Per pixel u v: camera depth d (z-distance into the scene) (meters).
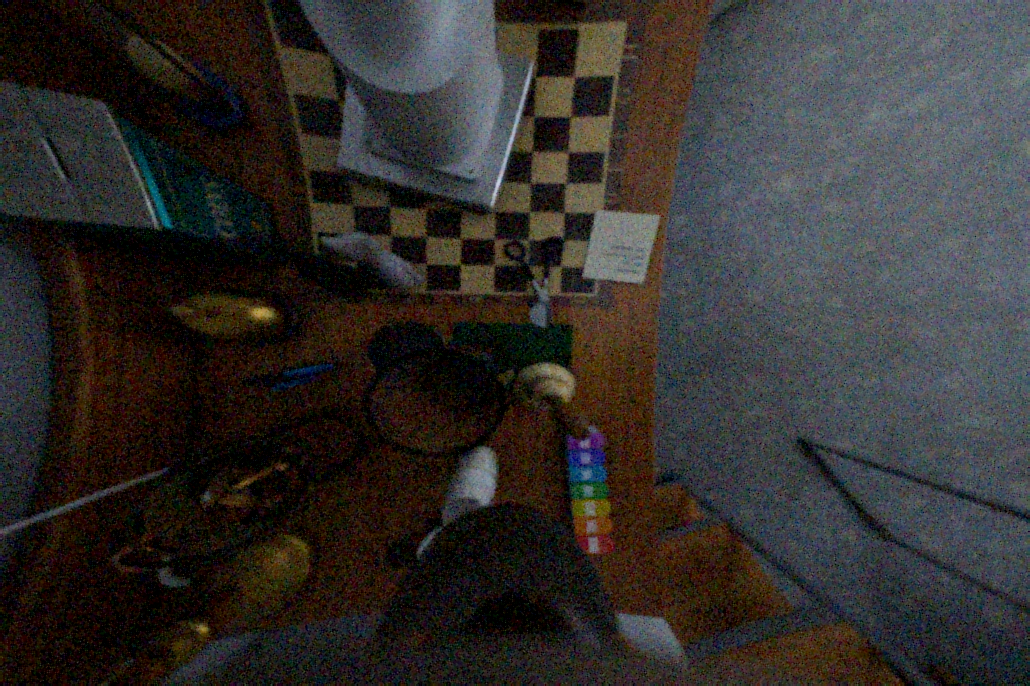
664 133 0.307
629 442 0.323
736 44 1.018
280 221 0.307
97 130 0.217
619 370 0.319
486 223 0.309
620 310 0.315
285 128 0.303
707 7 0.303
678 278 1.050
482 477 0.254
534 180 0.307
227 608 0.279
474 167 0.284
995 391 1.079
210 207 0.253
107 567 0.289
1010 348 1.072
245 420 0.317
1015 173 1.047
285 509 0.228
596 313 0.315
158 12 0.300
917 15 1.024
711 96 1.023
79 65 0.278
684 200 1.037
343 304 0.312
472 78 0.227
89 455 0.262
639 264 0.311
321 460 0.320
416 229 0.308
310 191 0.305
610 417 0.321
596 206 0.309
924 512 1.096
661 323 1.058
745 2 1.014
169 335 0.293
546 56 0.302
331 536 0.324
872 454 1.087
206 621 0.268
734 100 1.025
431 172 0.288
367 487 0.322
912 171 1.042
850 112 1.032
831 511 1.096
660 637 0.464
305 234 0.307
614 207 0.309
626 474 0.325
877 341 1.068
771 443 1.084
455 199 0.292
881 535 1.100
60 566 0.267
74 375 0.253
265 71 0.301
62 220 0.220
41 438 0.256
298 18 0.300
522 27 0.301
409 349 0.309
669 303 1.054
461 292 0.312
